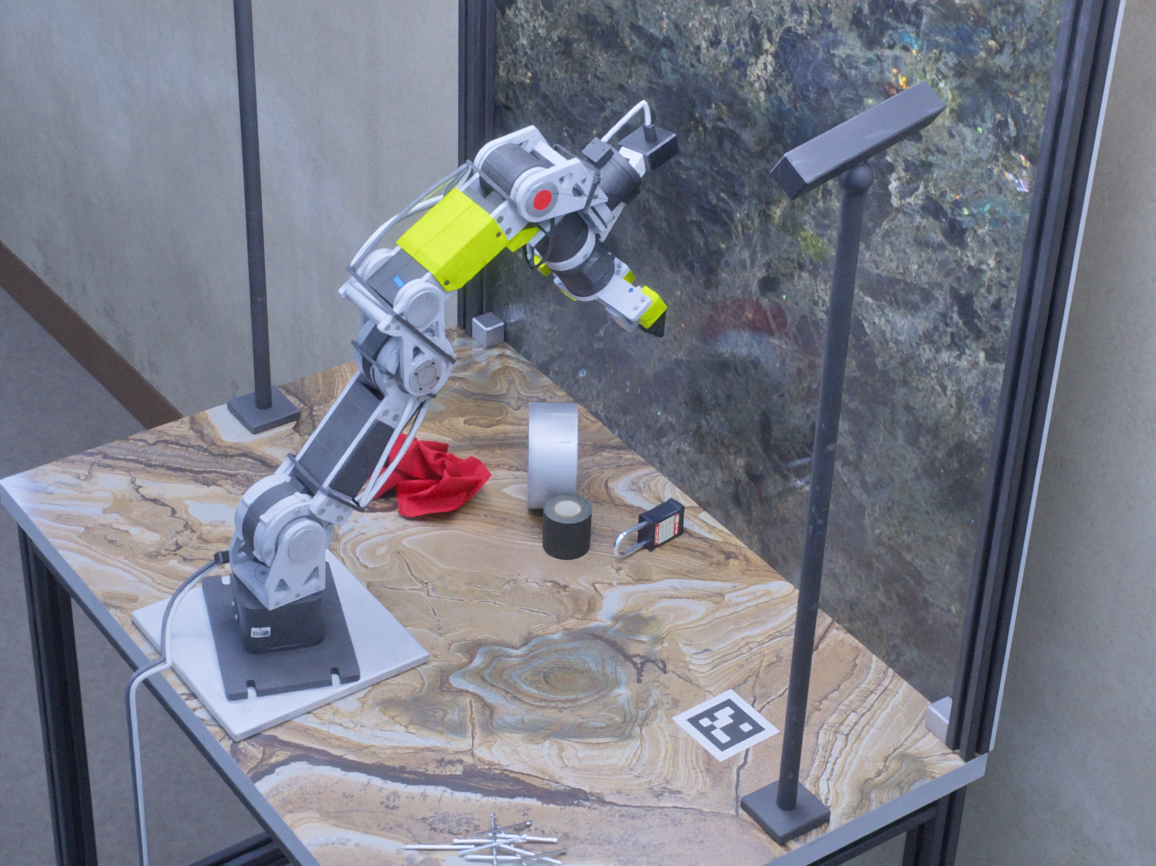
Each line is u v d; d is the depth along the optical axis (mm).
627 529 2633
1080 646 2441
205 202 3756
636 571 2576
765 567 2590
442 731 2368
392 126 3214
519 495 2674
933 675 2410
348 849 2239
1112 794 2478
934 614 2377
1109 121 2177
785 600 2547
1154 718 2389
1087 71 1944
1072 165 1993
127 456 2704
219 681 2397
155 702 3690
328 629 2451
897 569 2404
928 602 2379
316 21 3285
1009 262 2125
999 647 2293
